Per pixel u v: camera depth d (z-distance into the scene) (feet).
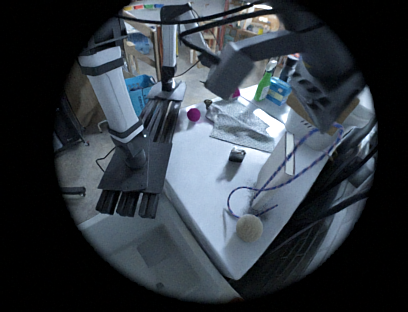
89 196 4.093
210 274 1.324
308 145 2.254
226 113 2.464
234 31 19.962
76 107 5.296
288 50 0.372
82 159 4.954
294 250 1.985
